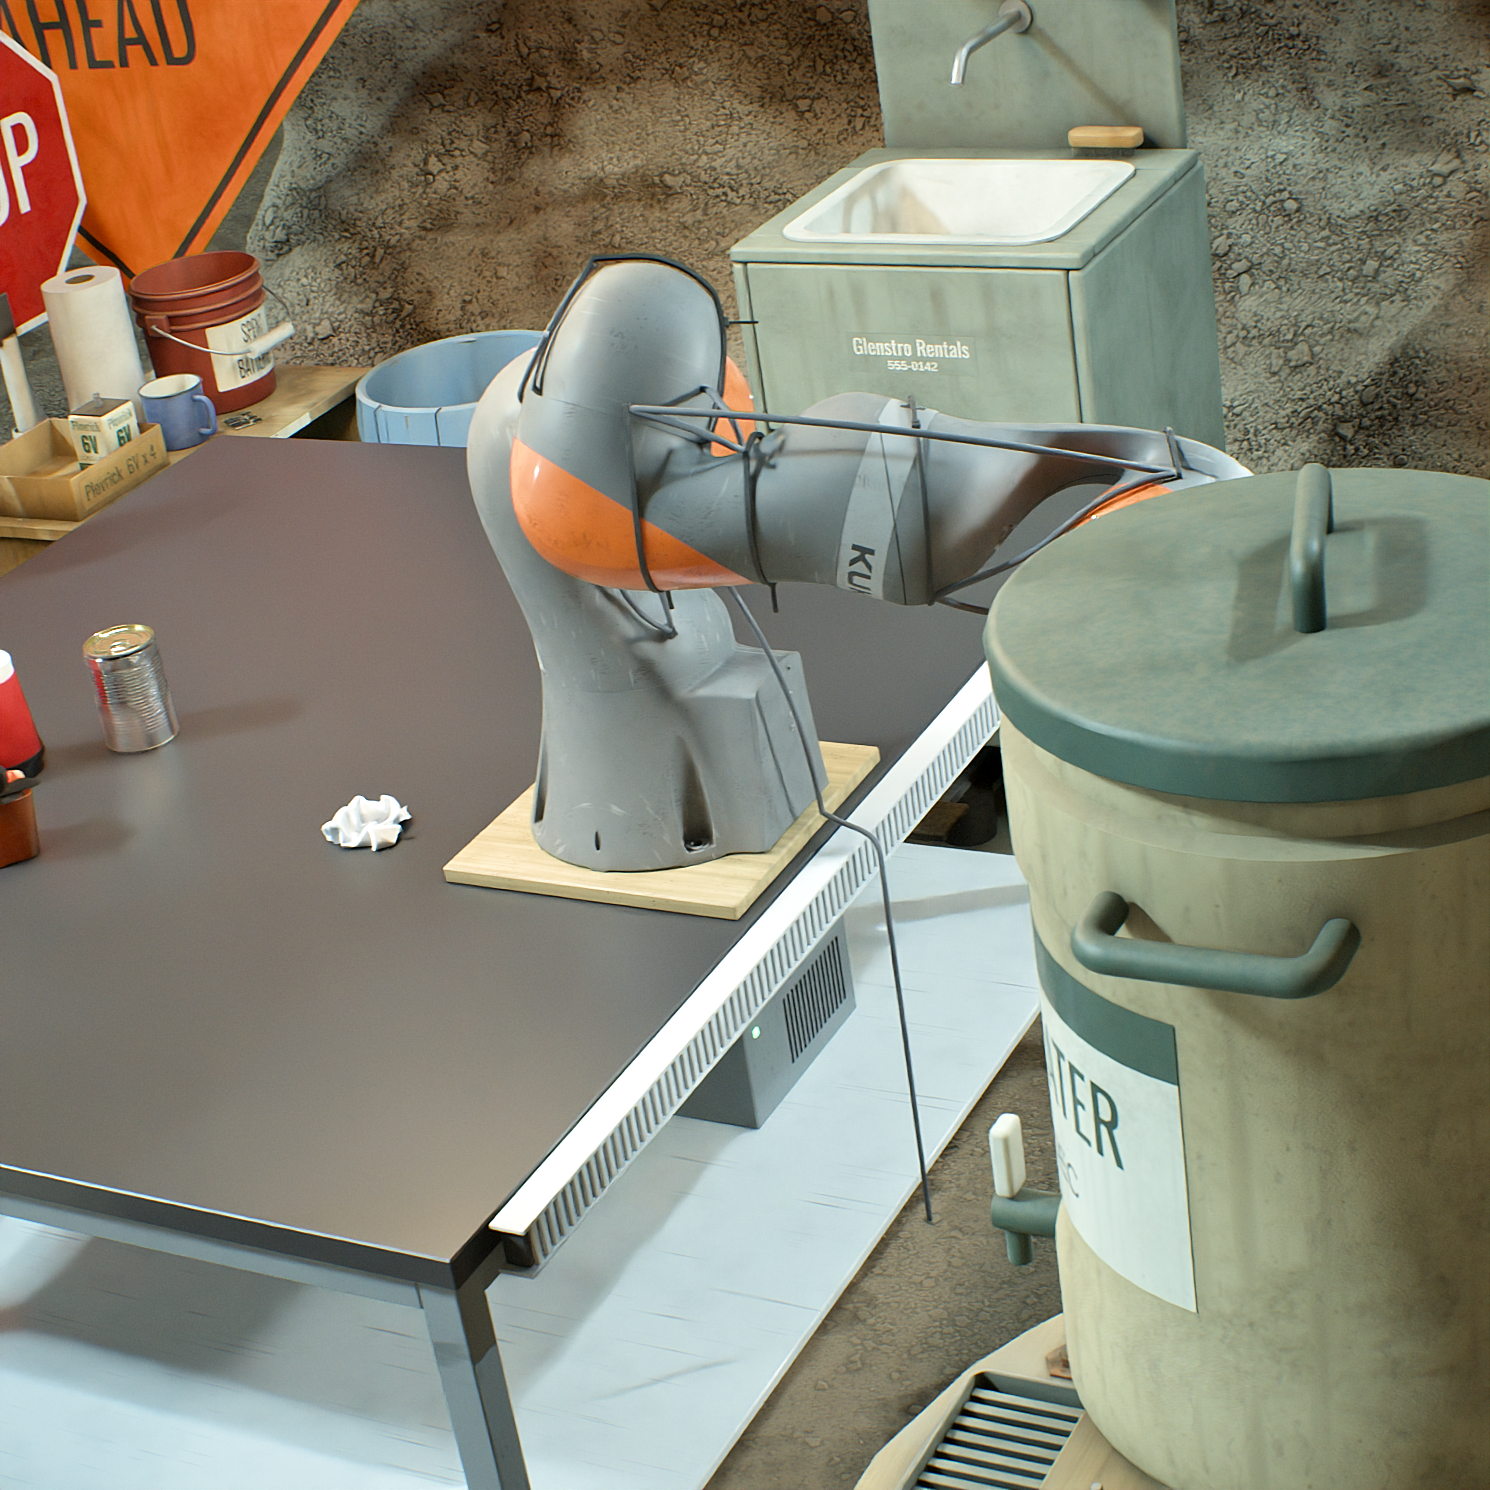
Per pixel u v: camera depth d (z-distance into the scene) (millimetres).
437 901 2565
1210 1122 1378
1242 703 1295
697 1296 2807
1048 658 1366
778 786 2531
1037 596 1429
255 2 4201
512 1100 2262
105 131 4449
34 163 4128
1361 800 1281
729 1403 2657
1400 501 1462
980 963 3284
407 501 3453
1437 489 1477
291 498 3517
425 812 2723
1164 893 1324
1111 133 3660
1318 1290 1399
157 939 2572
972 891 3431
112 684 2892
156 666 2910
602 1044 2318
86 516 3833
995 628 1408
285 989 2463
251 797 2801
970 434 1980
